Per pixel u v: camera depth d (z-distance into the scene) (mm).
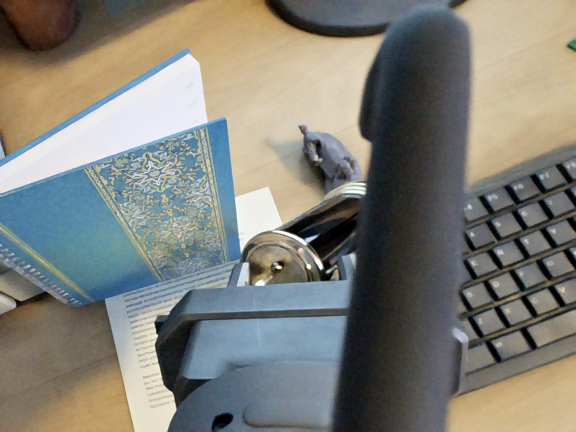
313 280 262
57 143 268
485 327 360
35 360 461
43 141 271
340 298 199
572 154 376
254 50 496
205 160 275
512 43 434
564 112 408
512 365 355
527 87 421
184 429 145
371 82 51
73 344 456
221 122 246
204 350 192
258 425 125
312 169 447
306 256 260
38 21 523
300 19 481
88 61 543
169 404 419
